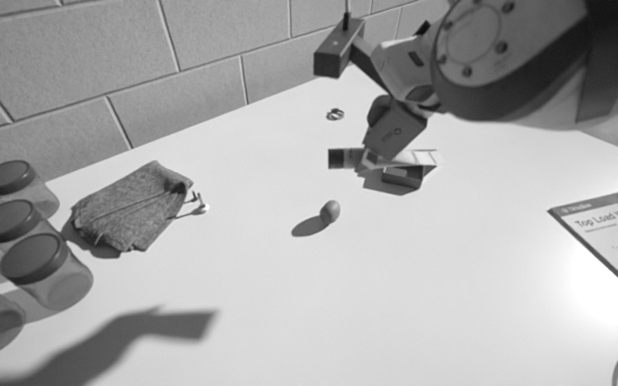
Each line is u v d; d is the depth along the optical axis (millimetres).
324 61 333
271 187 756
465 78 205
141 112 901
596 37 159
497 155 841
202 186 759
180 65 898
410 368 481
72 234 659
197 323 529
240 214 697
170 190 703
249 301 556
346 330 521
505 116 205
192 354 495
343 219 687
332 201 661
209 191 747
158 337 513
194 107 999
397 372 477
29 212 550
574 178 778
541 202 722
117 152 921
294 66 1166
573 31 166
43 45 686
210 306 550
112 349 500
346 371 478
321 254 624
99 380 470
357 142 881
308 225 675
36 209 562
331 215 646
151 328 523
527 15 176
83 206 690
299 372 477
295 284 579
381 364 485
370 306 550
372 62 365
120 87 830
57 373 477
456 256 621
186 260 615
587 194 740
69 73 743
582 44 166
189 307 549
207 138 895
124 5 739
